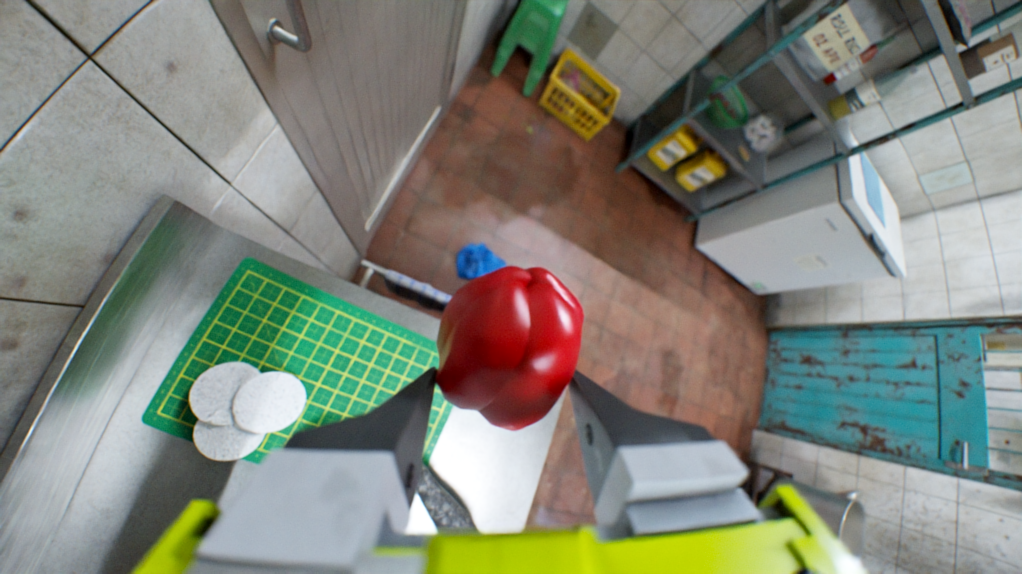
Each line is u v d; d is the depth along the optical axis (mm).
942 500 1041
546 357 104
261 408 313
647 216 1787
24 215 159
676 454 78
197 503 67
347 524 60
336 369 364
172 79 220
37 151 153
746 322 2076
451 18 836
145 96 206
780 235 1486
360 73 531
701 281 1916
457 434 414
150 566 53
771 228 1468
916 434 1248
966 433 1077
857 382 1571
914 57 943
